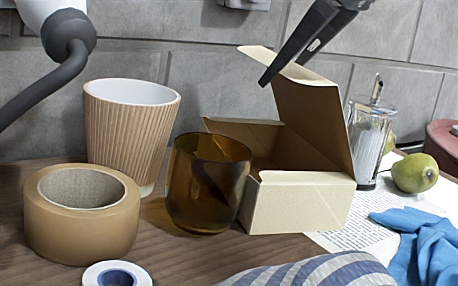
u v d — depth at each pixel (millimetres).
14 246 374
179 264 401
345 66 840
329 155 537
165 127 472
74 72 306
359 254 302
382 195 626
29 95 297
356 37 829
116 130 449
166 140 489
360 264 292
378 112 587
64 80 303
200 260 412
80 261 367
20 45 491
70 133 567
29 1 337
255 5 619
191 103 664
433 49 1018
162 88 522
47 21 319
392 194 635
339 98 450
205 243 440
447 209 618
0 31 466
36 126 535
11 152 527
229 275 398
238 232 470
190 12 604
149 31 579
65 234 356
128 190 410
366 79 895
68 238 357
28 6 338
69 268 364
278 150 663
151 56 595
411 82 1007
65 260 365
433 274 400
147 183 493
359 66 866
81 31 321
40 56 506
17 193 456
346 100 880
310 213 485
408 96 1021
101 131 453
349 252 304
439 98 1126
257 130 657
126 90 528
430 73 1049
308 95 522
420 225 516
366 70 884
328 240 485
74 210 360
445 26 1018
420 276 405
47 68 517
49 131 548
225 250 435
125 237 388
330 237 491
